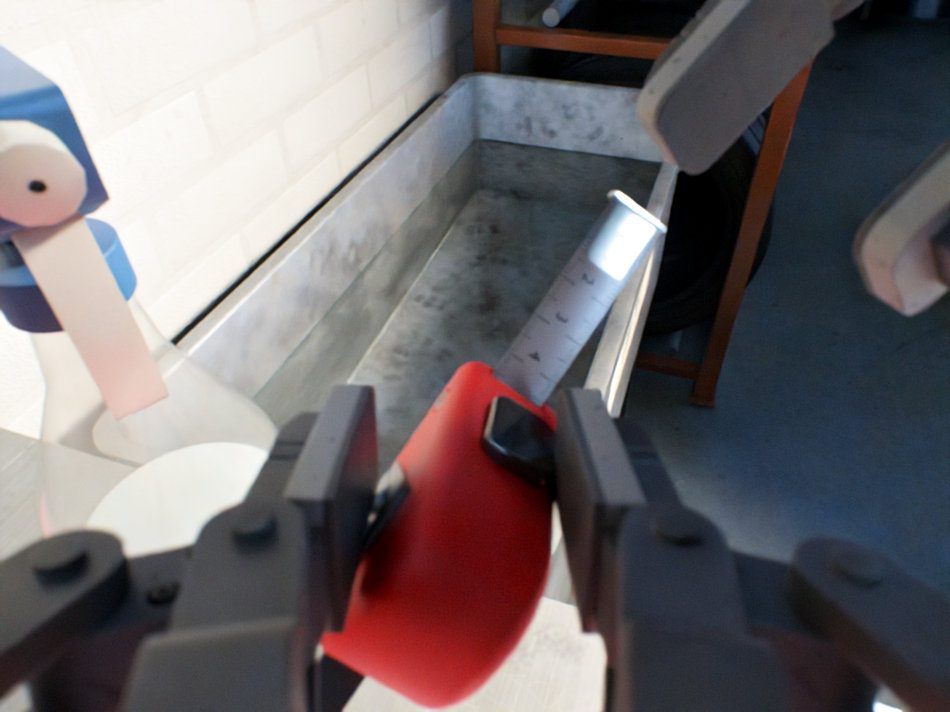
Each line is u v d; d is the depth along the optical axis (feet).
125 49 2.007
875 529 4.531
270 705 0.165
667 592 0.228
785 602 0.249
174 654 0.178
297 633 0.195
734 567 0.266
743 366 5.747
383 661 0.337
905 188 0.297
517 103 4.062
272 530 0.253
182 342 2.208
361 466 0.348
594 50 4.036
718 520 4.596
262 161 2.721
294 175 2.956
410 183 3.499
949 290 6.518
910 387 5.534
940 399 5.429
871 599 0.228
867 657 0.217
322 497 0.279
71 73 1.861
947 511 4.632
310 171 3.066
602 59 4.803
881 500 4.705
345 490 0.303
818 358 5.812
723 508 4.668
